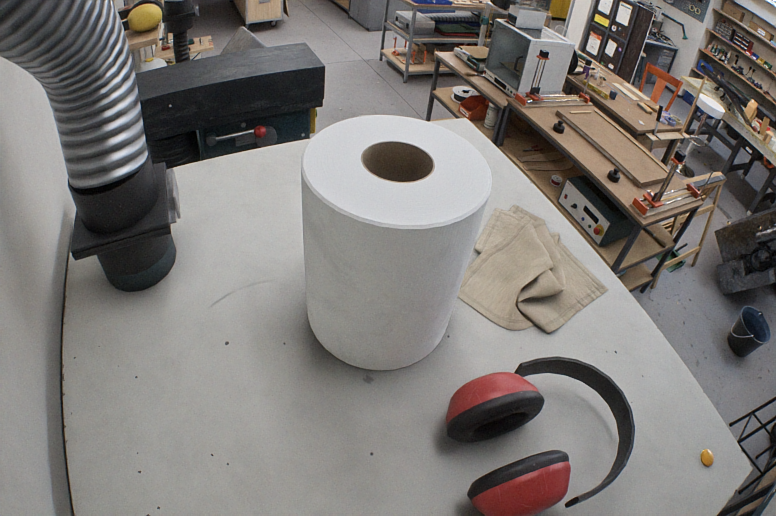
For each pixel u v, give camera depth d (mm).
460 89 3211
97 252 409
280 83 824
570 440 419
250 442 387
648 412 445
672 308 2589
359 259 343
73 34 233
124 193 395
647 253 2206
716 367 2275
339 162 358
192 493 341
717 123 4366
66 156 354
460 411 373
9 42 177
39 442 323
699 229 3279
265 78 801
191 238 555
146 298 481
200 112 787
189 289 499
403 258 337
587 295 562
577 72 2916
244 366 442
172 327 460
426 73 4314
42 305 433
